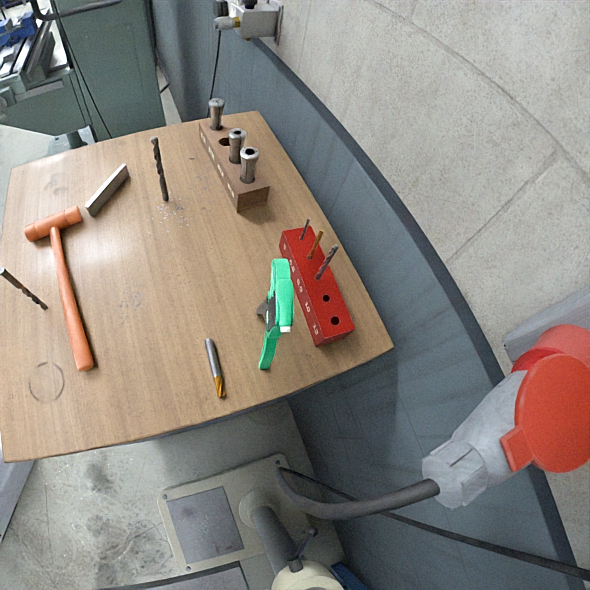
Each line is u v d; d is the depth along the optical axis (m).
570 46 0.132
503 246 0.255
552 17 0.135
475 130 0.253
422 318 0.405
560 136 0.168
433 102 0.293
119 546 0.951
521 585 0.204
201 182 0.602
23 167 0.628
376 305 0.518
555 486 0.191
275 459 1.128
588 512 0.148
